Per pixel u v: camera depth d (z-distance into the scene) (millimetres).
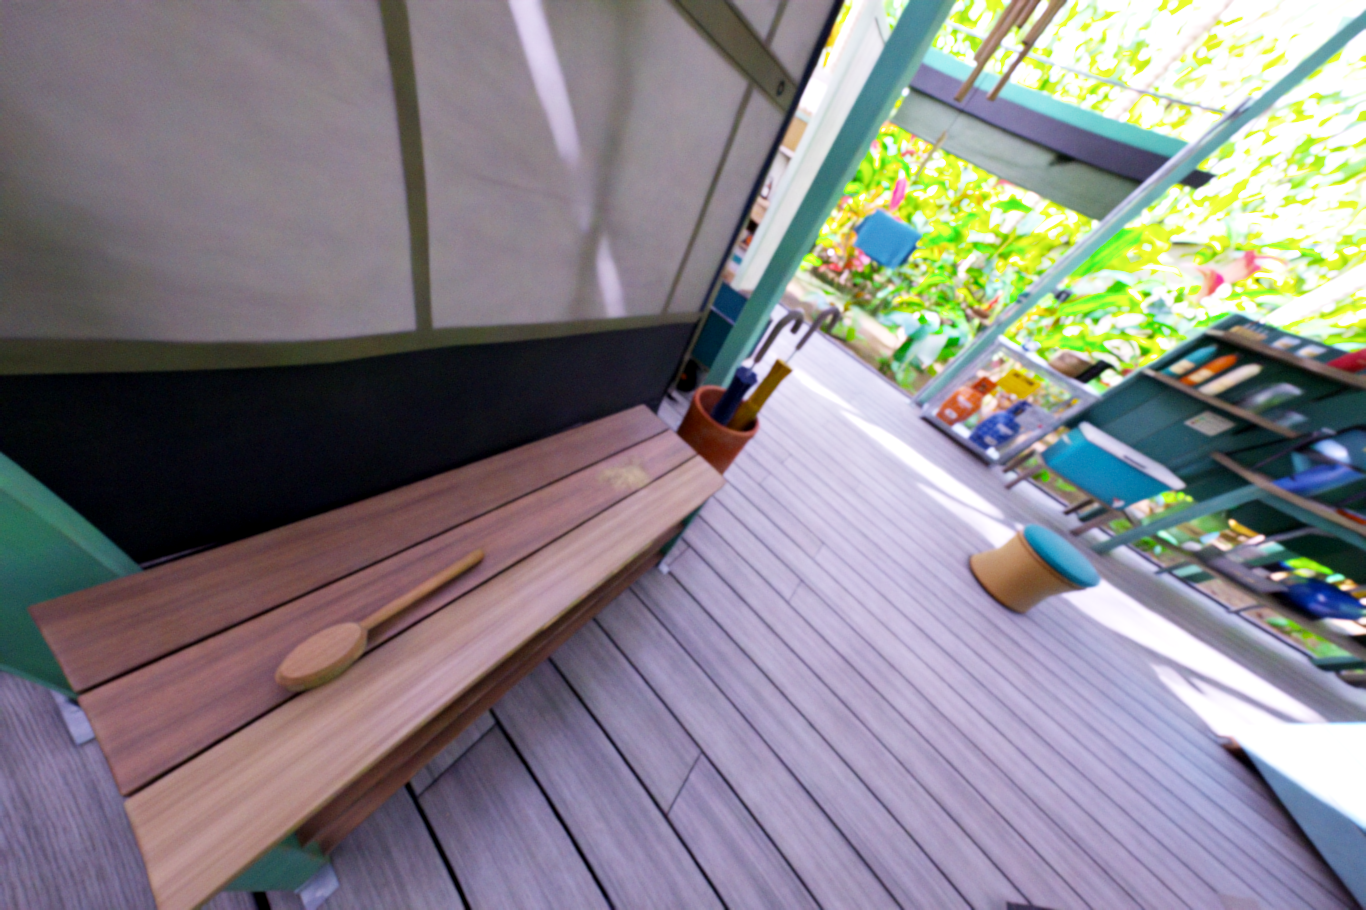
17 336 486
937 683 1441
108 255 475
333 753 423
